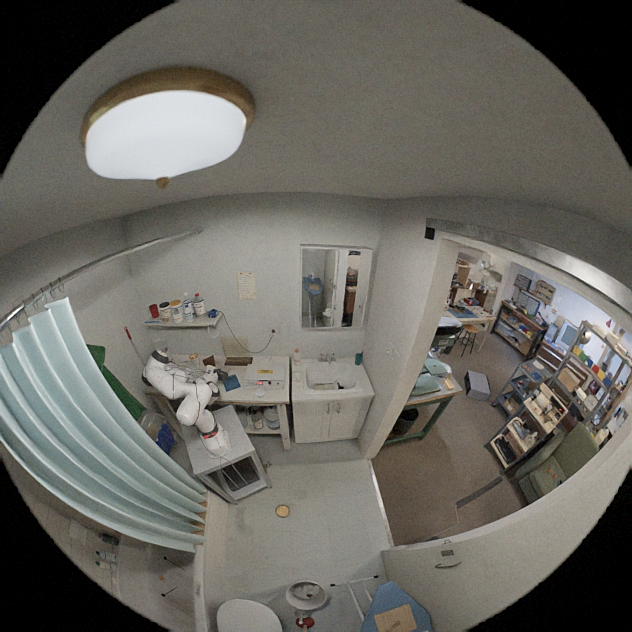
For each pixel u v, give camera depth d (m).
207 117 0.113
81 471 0.185
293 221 1.246
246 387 1.362
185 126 0.106
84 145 0.065
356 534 1.012
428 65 0.061
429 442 1.770
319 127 0.239
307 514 1.181
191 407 0.781
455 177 0.371
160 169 0.151
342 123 0.219
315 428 1.633
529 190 0.228
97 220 0.716
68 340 0.290
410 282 1.008
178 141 0.119
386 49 0.056
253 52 0.062
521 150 0.120
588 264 0.146
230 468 1.298
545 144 0.073
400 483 1.406
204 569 0.437
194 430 1.017
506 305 3.342
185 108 0.091
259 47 0.057
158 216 1.074
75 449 0.220
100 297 0.887
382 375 1.369
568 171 0.078
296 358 1.653
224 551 0.757
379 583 0.570
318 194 1.176
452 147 0.216
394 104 0.144
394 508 1.192
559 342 1.912
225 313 1.505
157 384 0.768
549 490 0.535
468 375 2.586
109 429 0.382
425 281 0.873
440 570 0.296
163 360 0.883
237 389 1.361
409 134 0.218
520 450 1.277
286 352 1.743
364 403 1.512
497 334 3.831
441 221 0.642
